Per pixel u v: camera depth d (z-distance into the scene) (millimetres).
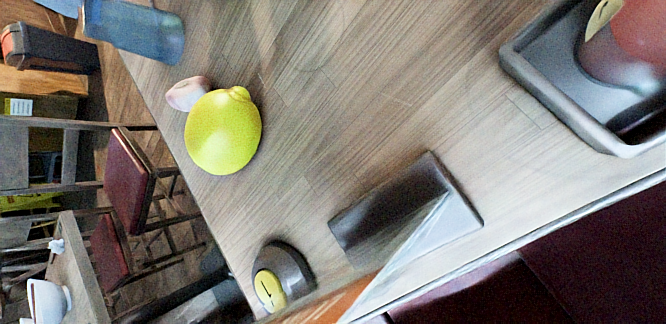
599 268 314
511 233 172
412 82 196
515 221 170
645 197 288
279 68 267
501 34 163
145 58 423
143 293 2384
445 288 464
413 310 502
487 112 172
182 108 299
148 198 1169
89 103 2623
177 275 1976
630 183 141
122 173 1194
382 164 216
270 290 264
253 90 291
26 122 1029
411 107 199
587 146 148
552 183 158
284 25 257
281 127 274
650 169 136
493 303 425
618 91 135
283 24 258
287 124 269
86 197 3019
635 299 301
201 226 1708
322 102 242
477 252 184
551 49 147
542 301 389
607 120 138
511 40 137
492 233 178
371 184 224
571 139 151
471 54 173
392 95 206
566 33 143
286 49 259
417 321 500
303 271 264
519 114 163
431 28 185
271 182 291
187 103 296
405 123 202
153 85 418
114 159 1229
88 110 2662
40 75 2440
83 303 802
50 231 3811
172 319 2105
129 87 2082
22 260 3485
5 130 1011
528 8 155
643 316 299
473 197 182
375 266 87
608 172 144
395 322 527
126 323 1114
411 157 203
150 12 398
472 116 177
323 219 257
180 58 366
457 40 177
